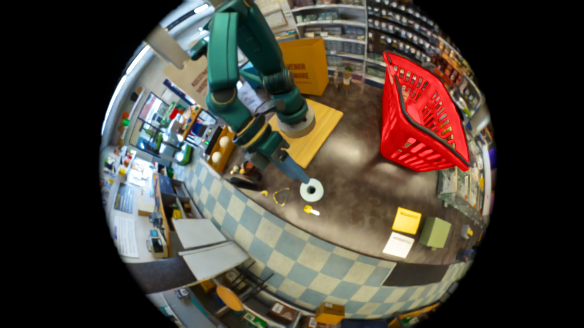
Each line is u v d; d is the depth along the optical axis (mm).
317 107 444
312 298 800
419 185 264
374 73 1245
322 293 805
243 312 478
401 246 226
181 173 2209
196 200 1703
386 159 331
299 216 360
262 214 1283
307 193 313
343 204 335
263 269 1066
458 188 152
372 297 585
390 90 239
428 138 117
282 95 282
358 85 447
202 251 743
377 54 919
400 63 206
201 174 1832
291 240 1116
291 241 1112
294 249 1076
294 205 374
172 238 658
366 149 361
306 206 361
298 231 1129
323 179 374
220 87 88
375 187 320
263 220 1259
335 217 330
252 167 460
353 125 397
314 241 1056
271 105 206
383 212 289
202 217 1463
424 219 220
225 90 100
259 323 353
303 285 899
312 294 826
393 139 228
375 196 312
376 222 288
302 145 411
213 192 1601
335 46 1152
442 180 215
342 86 467
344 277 828
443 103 132
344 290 756
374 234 277
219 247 985
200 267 530
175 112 1373
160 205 815
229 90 103
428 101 225
